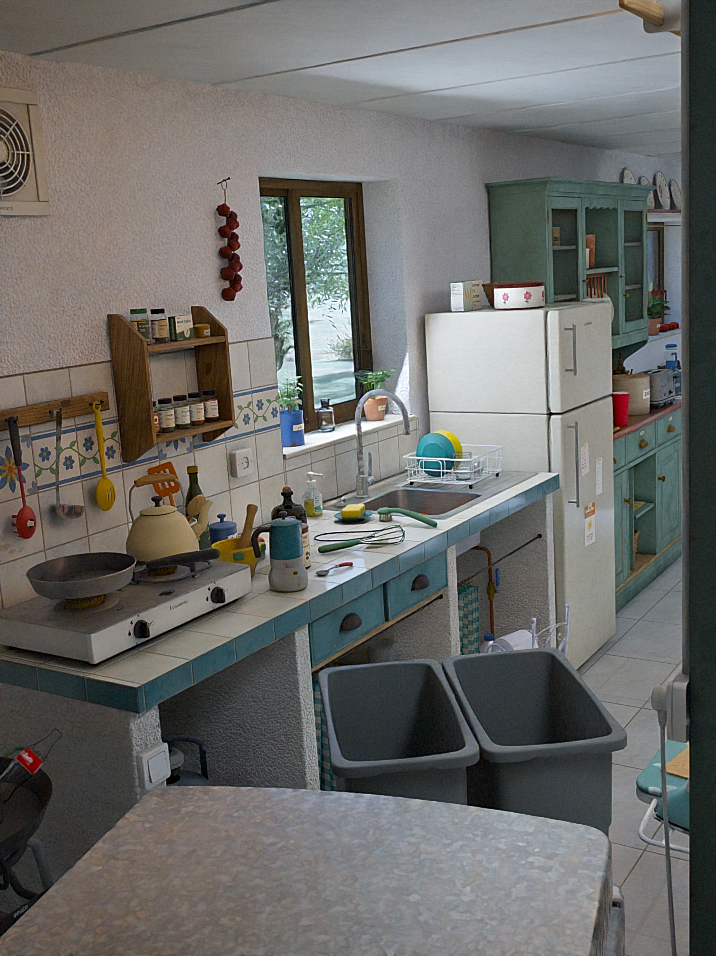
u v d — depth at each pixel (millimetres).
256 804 1640
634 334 5987
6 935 1347
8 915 1935
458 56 3113
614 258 5707
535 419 4300
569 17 2693
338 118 3922
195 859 1496
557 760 2009
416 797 1998
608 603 4826
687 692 1518
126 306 3073
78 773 2446
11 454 2744
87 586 2456
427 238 4530
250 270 3538
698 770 1454
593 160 6092
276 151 3621
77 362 2928
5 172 2658
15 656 2523
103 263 2988
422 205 4478
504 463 4412
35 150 2729
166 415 3087
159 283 3181
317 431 4191
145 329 2993
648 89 3999
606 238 5708
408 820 1565
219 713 3030
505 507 3824
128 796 2370
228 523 3336
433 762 1966
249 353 3541
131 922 1358
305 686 2877
